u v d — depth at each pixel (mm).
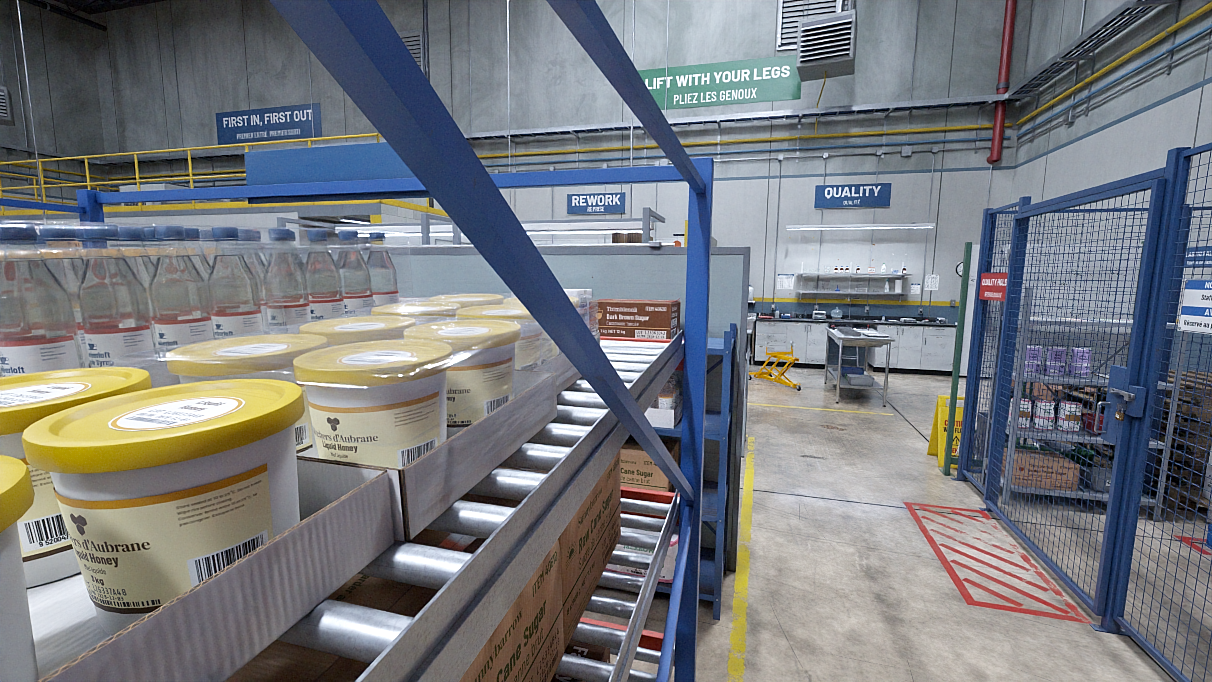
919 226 8977
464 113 11733
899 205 9554
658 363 1123
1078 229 7073
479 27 11395
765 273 10344
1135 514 2351
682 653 1560
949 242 9402
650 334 2472
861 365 10053
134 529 337
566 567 934
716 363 2825
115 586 346
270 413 376
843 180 9762
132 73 14335
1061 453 4265
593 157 11032
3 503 255
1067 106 7353
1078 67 7253
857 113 9485
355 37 205
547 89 11135
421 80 245
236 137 13593
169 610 298
